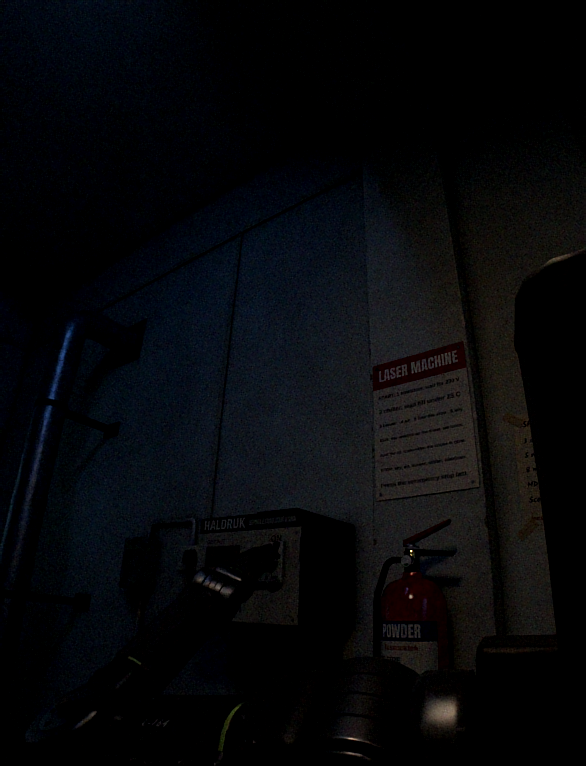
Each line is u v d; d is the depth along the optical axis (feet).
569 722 0.515
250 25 6.004
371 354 4.998
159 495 6.563
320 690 1.079
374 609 3.583
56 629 6.855
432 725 0.880
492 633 3.337
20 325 11.565
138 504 6.765
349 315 5.742
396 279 5.172
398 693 1.007
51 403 6.938
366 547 4.501
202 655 5.115
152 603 5.871
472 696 0.919
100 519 7.187
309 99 6.964
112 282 10.078
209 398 6.695
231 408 6.352
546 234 4.579
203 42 6.222
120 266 10.143
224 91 6.886
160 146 7.791
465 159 5.568
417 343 4.714
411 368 4.633
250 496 5.593
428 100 6.059
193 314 7.722
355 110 5.868
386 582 3.981
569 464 0.520
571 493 0.509
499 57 5.863
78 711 1.415
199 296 7.817
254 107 7.117
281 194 7.553
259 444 5.818
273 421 5.824
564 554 0.507
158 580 5.961
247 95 6.938
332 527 4.343
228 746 0.997
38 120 7.314
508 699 0.703
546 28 5.562
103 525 7.085
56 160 8.036
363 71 5.396
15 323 11.470
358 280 5.868
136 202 8.924
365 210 5.869
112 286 10.000
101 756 1.214
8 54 6.337
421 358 4.608
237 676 4.753
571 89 5.007
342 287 5.984
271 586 2.379
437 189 5.300
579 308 0.561
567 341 0.560
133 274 9.603
